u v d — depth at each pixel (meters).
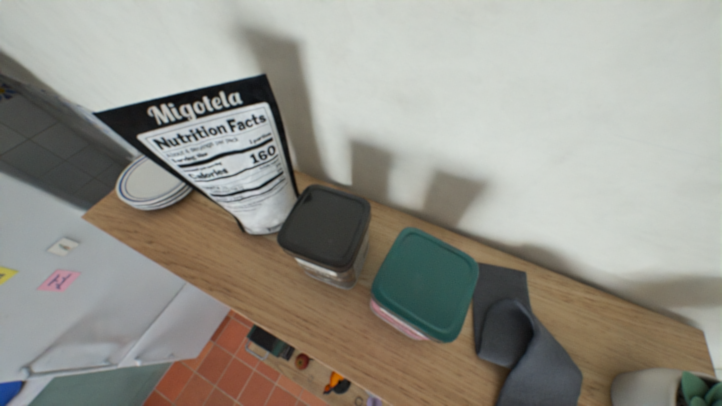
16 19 0.435
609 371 0.255
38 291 0.786
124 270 1.015
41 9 0.367
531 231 0.282
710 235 0.191
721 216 0.176
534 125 0.182
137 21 0.289
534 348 0.235
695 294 0.249
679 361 0.260
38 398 0.975
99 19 0.321
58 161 1.164
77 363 0.976
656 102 0.141
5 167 0.802
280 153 0.250
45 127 1.088
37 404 0.986
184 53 0.299
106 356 1.078
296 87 0.261
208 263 0.319
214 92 0.182
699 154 0.152
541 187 0.225
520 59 0.153
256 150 0.228
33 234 0.728
